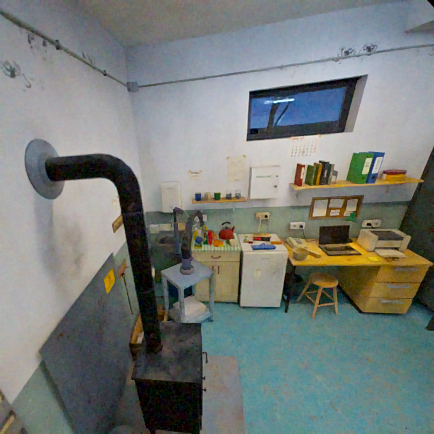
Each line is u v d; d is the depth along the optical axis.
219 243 2.821
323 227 2.773
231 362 2.348
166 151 2.803
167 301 2.827
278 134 2.711
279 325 2.729
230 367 2.300
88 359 1.522
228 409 1.959
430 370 2.137
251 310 2.992
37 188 1.112
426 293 2.543
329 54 2.216
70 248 1.394
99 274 1.706
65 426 1.317
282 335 2.597
